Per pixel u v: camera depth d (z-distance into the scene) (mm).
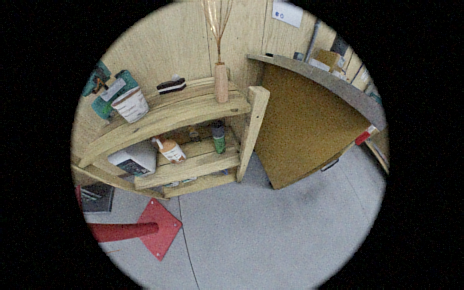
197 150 548
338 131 197
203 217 689
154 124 195
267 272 416
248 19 216
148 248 471
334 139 217
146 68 273
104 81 122
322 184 790
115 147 165
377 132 817
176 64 320
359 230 404
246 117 278
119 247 400
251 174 903
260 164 961
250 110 233
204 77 423
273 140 588
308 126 311
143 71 276
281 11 172
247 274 420
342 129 182
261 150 795
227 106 221
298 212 671
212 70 403
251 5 160
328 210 628
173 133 662
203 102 238
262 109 233
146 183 425
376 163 835
